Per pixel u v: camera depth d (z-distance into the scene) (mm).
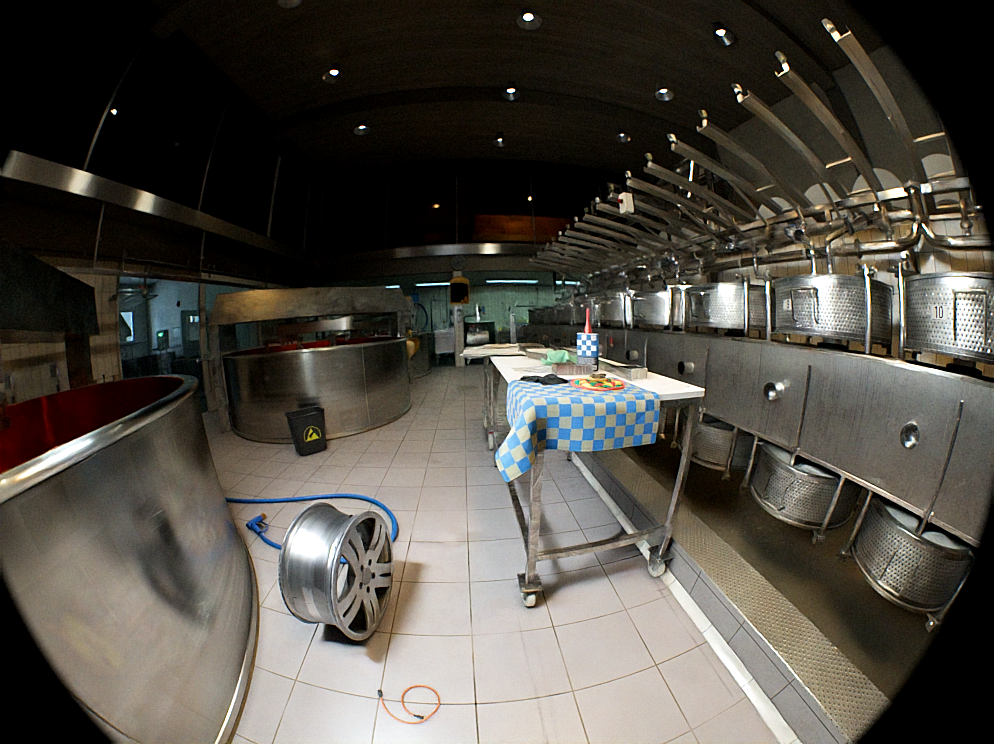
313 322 3578
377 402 3219
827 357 633
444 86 3816
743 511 1218
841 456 538
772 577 699
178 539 455
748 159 1087
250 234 4015
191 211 2448
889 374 343
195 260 3067
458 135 5646
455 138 5774
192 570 463
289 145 4491
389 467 2285
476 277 8611
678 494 949
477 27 2364
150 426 455
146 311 5514
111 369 1638
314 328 3593
